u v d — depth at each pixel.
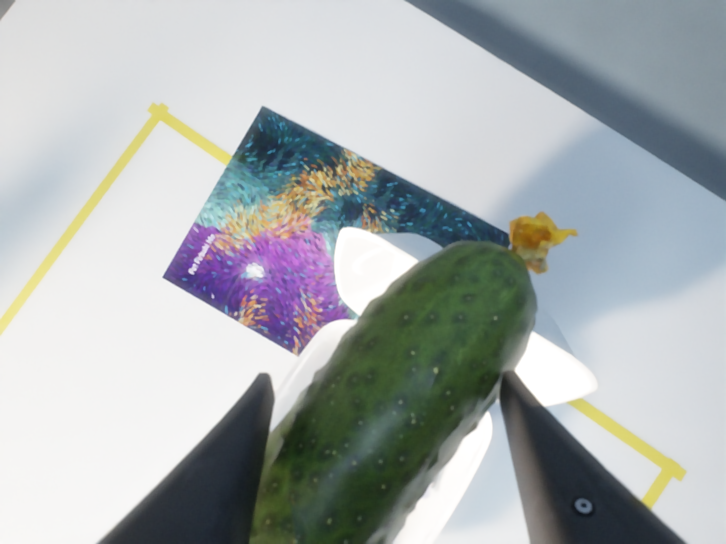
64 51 0.607
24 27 0.614
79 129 0.594
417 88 0.572
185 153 0.582
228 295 0.561
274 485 0.144
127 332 0.565
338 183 0.566
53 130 0.597
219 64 0.591
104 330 0.567
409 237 0.343
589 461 0.124
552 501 0.116
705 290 0.529
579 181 0.550
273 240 0.564
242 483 0.125
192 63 0.594
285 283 0.558
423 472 0.151
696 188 0.541
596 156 0.551
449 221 0.554
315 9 0.591
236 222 0.569
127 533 0.110
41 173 0.592
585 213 0.546
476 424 0.162
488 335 0.151
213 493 0.119
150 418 0.553
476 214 0.553
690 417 0.517
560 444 0.129
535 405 0.141
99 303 0.570
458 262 0.162
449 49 0.575
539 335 0.300
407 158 0.565
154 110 0.590
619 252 0.539
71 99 0.599
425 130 0.567
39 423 0.560
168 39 0.599
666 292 0.531
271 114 0.580
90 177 0.587
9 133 0.600
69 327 0.570
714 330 0.524
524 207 0.551
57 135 0.595
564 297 0.538
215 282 0.563
